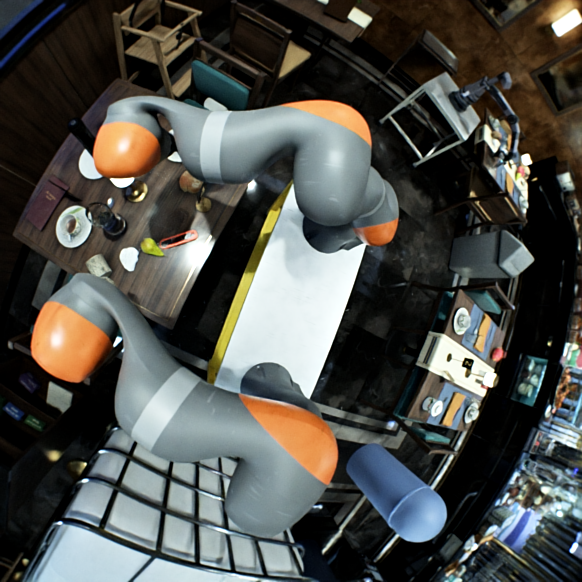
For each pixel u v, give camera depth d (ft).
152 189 2.853
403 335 6.942
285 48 3.307
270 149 1.186
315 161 1.142
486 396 8.797
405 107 6.834
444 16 4.063
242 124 1.083
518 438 6.317
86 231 2.570
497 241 5.835
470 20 3.745
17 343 2.002
